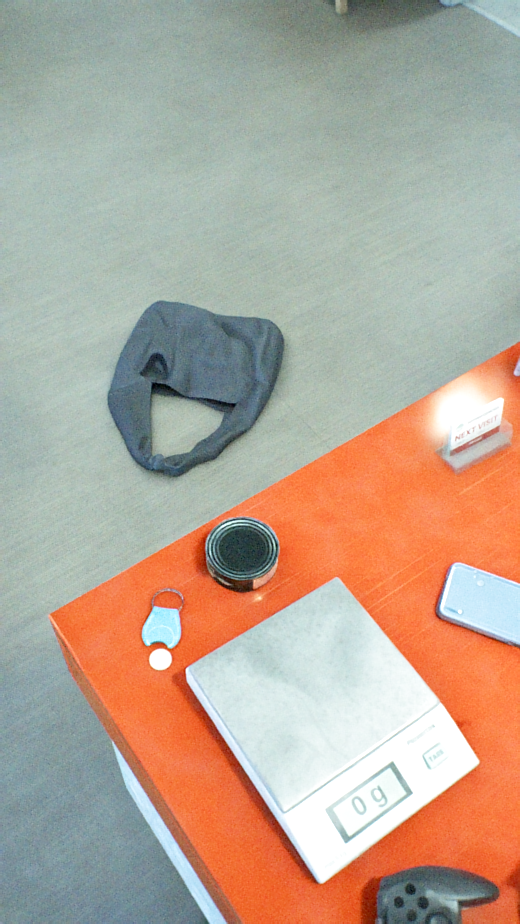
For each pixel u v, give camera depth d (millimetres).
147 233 2749
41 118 3139
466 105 3270
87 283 2596
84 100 3222
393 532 1008
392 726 821
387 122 3184
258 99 3258
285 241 2743
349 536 1003
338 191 2914
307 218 2818
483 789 829
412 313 2552
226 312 2533
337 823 780
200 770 833
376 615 941
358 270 2665
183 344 2347
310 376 2384
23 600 1937
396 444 1089
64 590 1956
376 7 3742
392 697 839
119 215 2802
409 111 3234
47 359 2398
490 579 960
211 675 848
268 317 2525
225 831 800
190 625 928
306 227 2789
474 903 731
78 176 2927
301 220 2811
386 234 2778
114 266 2647
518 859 791
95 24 3583
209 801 816
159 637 913
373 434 1098
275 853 789
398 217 2834
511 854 794
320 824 777
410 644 921
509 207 2884
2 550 2016
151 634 915
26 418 2264
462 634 930
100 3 3698
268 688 841
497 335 2504
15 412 2276
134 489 2133
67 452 2199
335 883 775
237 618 934
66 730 1759
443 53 3510
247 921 754
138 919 1551
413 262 2696
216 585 958
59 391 2326
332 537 1001
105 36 3523
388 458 1075
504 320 2544
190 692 881
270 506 1026
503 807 820
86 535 2047
